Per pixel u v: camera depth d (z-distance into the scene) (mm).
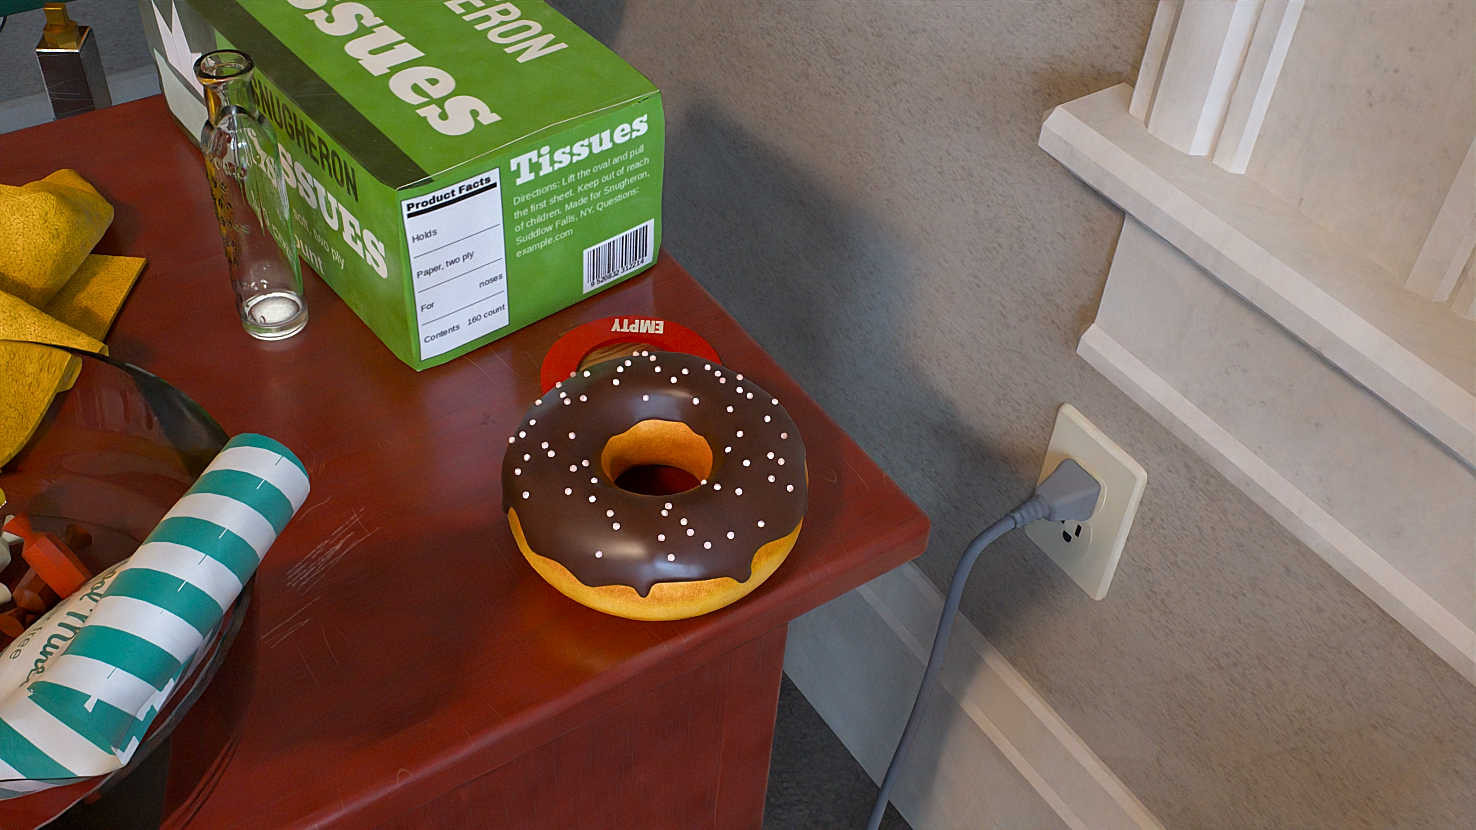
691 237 1197
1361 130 613
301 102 539
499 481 523
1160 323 751
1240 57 648
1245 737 835
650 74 1158
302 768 435
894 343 998
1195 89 663
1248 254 635
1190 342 738
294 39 571
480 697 457
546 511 465
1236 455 733
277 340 571
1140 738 920
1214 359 728
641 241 599
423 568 493
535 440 484
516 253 555
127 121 672
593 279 593
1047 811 997
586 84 559
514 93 551
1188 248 658
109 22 1459
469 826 563
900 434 1033
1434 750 720
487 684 461
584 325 582
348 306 587
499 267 554
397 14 588
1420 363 584
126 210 624
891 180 935
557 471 471
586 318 590
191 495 354
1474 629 652
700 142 1129
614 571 456
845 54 929
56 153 651
